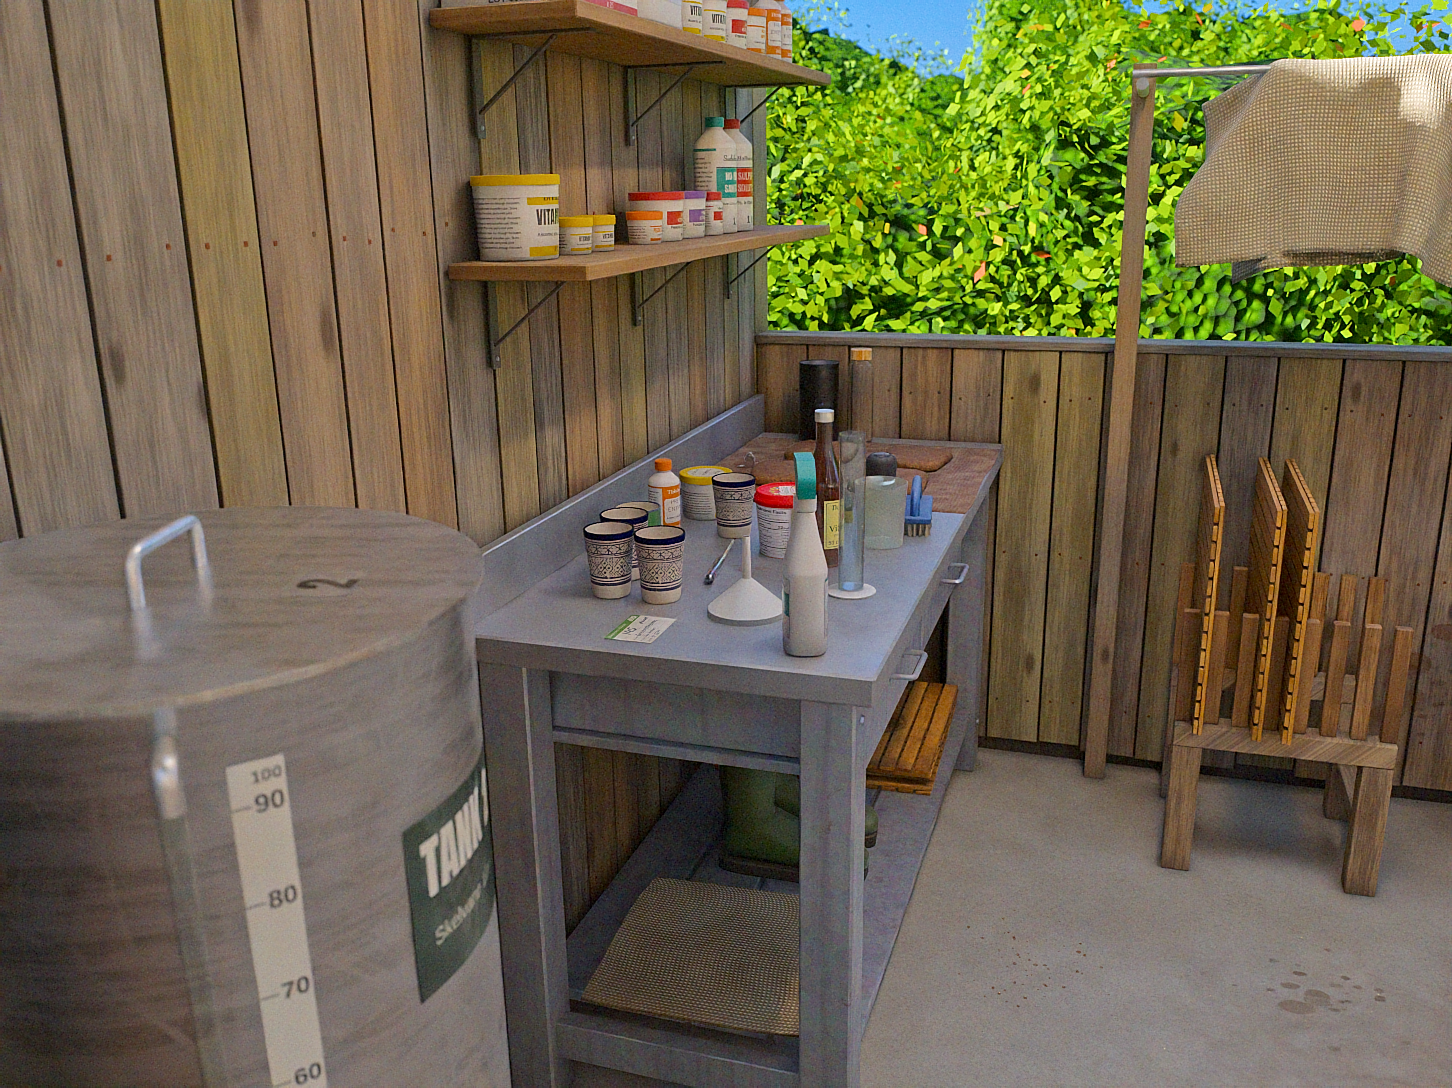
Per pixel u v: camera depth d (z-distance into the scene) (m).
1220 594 3.019
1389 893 2.630
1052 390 3.014
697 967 2.126
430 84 1.704
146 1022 0.774
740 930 2.230
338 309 1.549
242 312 1.380
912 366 3.109
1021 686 3.246
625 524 1.994
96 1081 0.782
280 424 1.463
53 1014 0.768
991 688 3.274
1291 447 2.876
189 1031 0.784
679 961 2.144
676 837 2.568
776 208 4.232
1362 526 2.871
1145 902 2.621
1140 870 2.743
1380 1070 2.110
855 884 1.779
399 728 0.836
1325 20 4.178
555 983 2.026
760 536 2.180
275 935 0.792
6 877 0.742
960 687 3.160
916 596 1.956
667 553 1.910
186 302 1.299
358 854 0.822
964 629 3.115
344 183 1.538
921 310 3.942
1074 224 3.832
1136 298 2.818
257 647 0.790
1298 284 3.503
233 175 1.349
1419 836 2.853
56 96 1.131
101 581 0.929
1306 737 2.575
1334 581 2.924
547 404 2.118
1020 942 2.494
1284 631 2.544
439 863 0.893
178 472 1.306
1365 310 3.339
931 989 2.355
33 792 0.725
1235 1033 2.213
